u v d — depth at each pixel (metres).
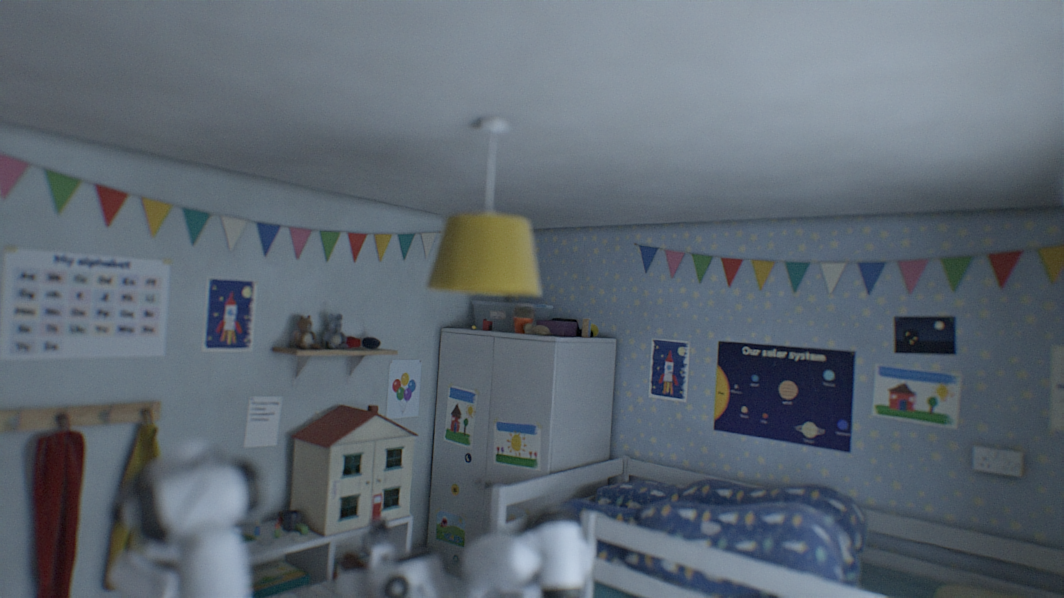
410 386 3.440
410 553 1.671
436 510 3.512
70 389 2.277
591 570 2.349
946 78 1.280
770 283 3.007
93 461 2.337
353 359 3.131
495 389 3.301
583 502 2.629
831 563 1.995
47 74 1.600
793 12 1.054
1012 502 2.406
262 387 2.815
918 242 2.645
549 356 3.101
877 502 2.681
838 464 2.782
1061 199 2.257
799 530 2.088
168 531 1.105
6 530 2.152
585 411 3.285
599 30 1.165
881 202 2.497
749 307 3.061
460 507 3.404
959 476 2.512
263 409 2.820
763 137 1.750
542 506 3.074
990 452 2.430
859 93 1.389
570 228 3.735
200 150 2.338
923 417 2.597
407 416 3.431
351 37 1.263
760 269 3.034
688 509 2.342
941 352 2.572
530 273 1.679
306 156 2.327
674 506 2.377
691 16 1.090
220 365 2.674
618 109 1.593
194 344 2.592
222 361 2.679
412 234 3.414
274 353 2.852
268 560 2.837
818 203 2.592
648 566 2.221
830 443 2.805
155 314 2.477
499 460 3.256
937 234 2.605
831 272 2.840
